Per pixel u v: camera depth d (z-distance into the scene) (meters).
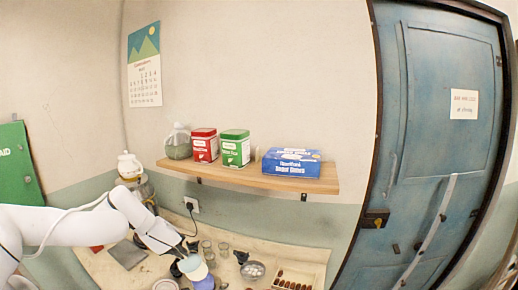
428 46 0.399
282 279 0.557
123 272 0.550
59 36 0.611
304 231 0.635
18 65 0.427
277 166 0.498
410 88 0.463
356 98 0.502
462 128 0.349
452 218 0.357
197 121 0.779
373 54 0.454
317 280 0.514
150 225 0.405
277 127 0.633
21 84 0.456
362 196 0.522
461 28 0.283
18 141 0.392
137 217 0.386
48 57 0.577
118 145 1.012
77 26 0.697
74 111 0.746
